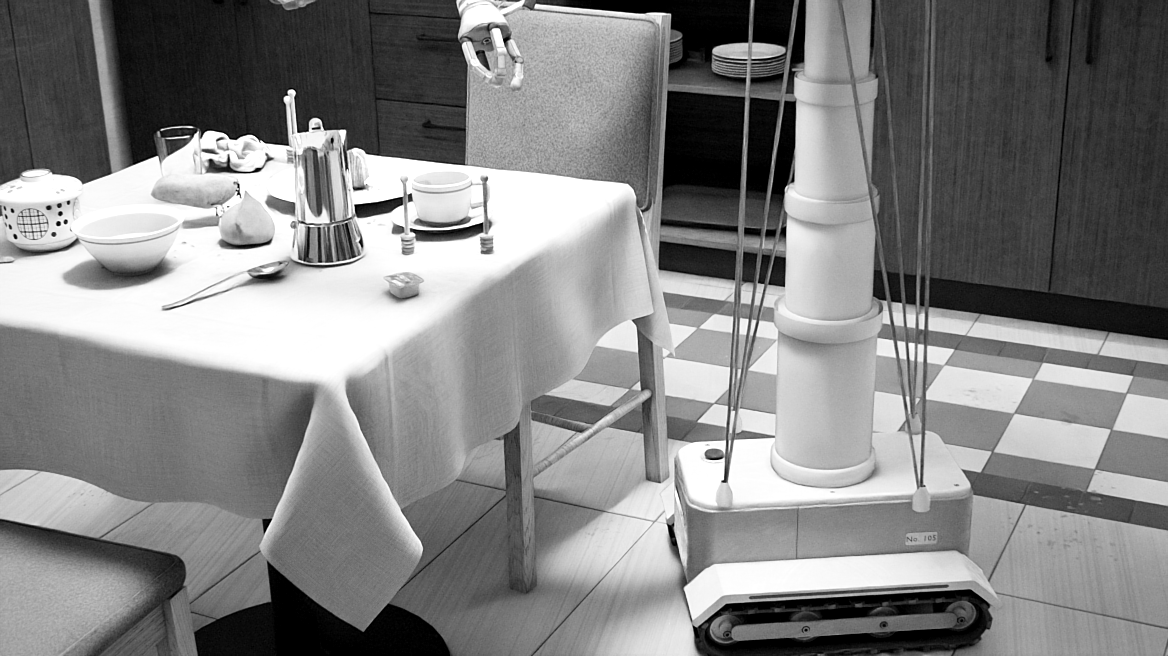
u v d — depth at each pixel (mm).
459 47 4284
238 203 2219
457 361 2014
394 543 1834
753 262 4188
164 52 4750
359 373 1816
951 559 2582
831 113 2389
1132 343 3752
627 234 2442
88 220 2141
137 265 2091
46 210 2184
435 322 1955
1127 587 2740
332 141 2080
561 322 2249
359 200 2378
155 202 2427
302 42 4511
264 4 4525
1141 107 3539
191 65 4721
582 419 3445
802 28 4520
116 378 1911
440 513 3067
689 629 2660
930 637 2589
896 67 3762
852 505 2567
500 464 3254
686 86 4067
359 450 1793
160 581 1923
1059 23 3557
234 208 2213
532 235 2221
